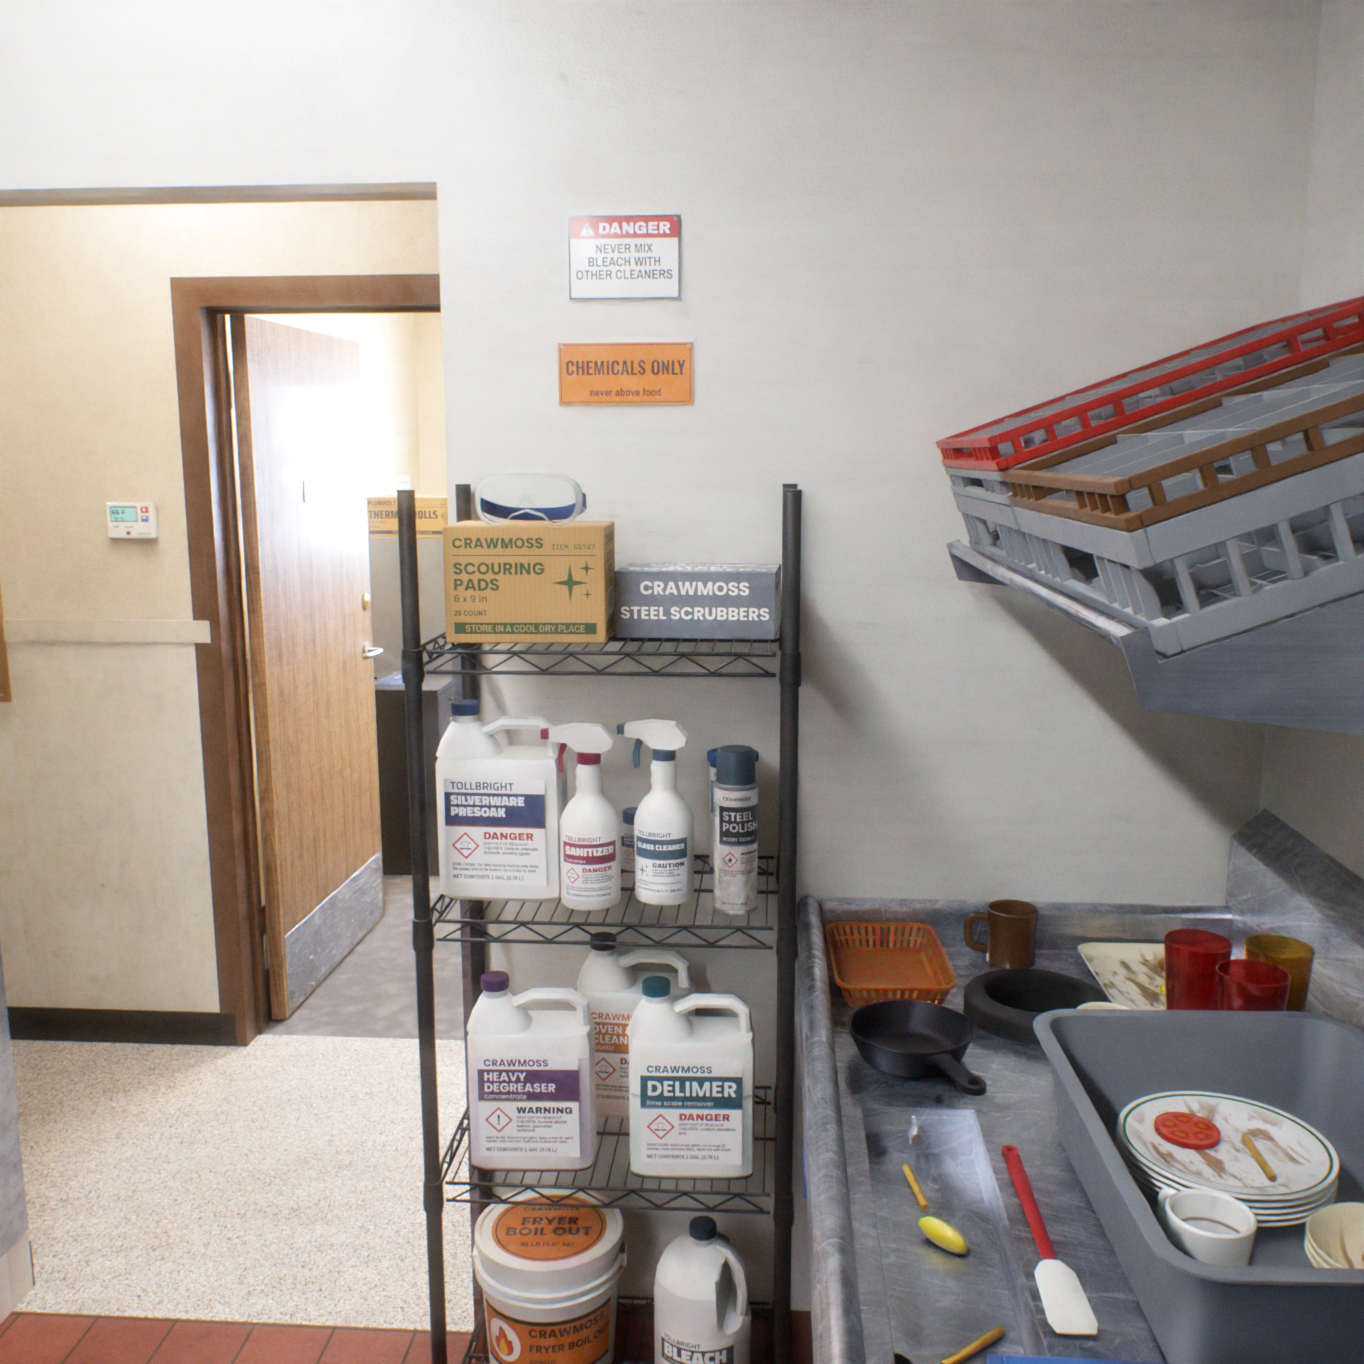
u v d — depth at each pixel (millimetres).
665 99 2029
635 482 2136
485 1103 1987
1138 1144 1446
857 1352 1094
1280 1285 1087
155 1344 2483
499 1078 1979
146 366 3414
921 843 2208
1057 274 2033
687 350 2089
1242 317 2025
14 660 3582
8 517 3512
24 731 3616
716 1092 1956
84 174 2112
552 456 2138
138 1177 3057
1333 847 1871
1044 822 2187
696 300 2079
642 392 2105
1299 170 1983
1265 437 983
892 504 2113
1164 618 1032
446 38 2036
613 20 2014
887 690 2167
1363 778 1778
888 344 2070
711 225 2057
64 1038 3766
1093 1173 1380
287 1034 3808
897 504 2112
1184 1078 1570
